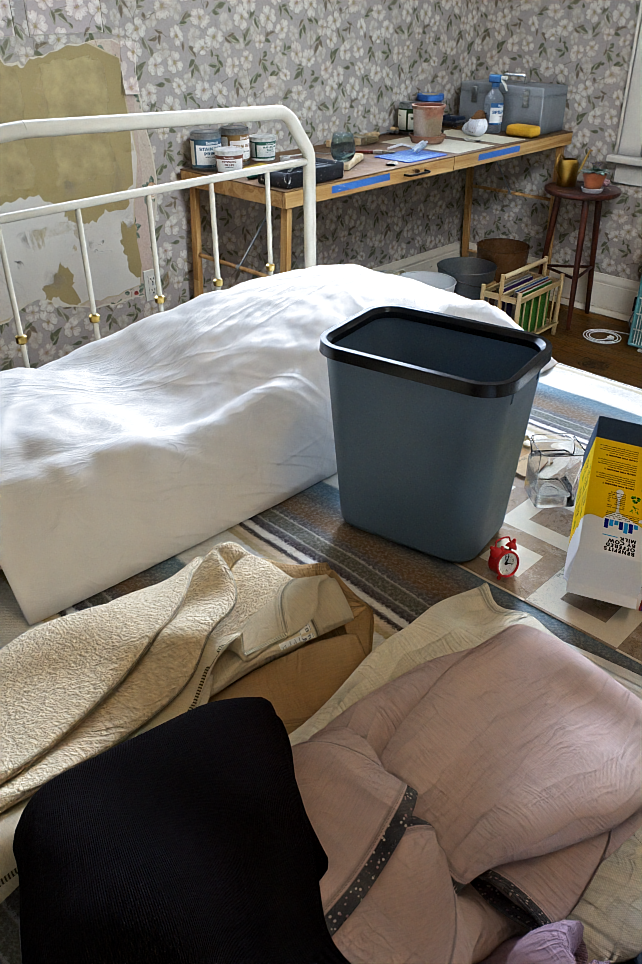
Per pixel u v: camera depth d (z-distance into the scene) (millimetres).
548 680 818
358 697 825
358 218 3657
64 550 1056
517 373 960
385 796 684
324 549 1155
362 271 1739
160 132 2779
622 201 3590
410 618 1028
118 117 1578
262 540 1174
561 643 862
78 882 566
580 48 3464
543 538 1173
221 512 1190
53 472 1078
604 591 1017
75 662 853
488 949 638
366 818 676
